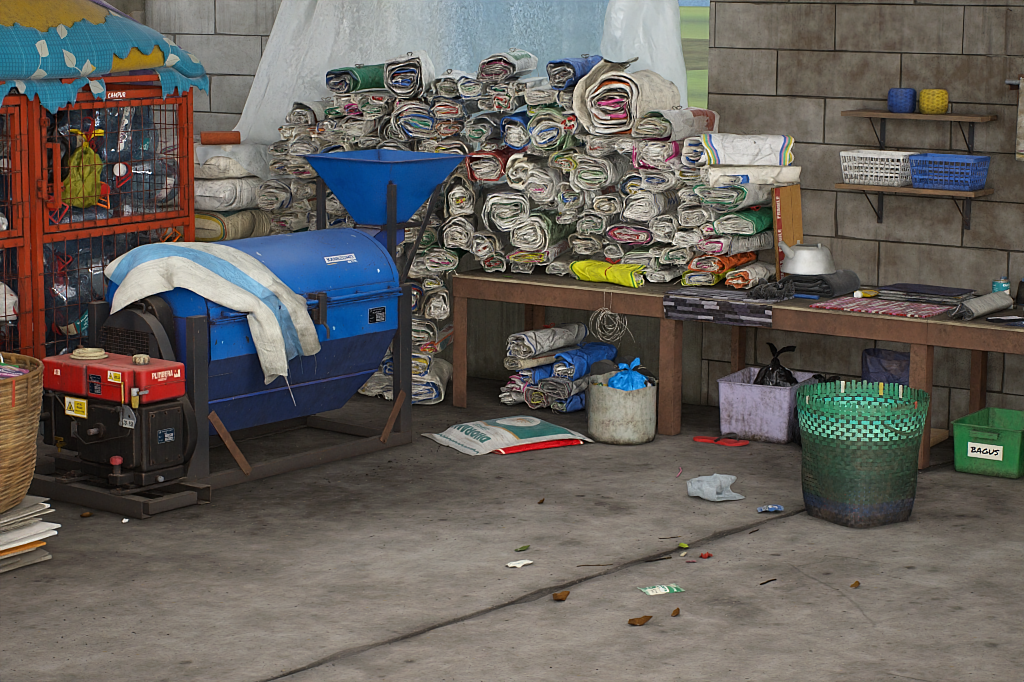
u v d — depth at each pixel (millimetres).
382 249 9516
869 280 10031
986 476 9106
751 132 9929
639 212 9987
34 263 10083
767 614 7073
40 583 7355
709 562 7706
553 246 10366
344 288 9229
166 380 8346
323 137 10738
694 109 10059
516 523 8240
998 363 9740
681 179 9849
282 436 9781
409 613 7048
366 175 9597
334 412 10339
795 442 9665
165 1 12135
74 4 10286
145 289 8679
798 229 10100
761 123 10227
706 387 10572
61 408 8605
